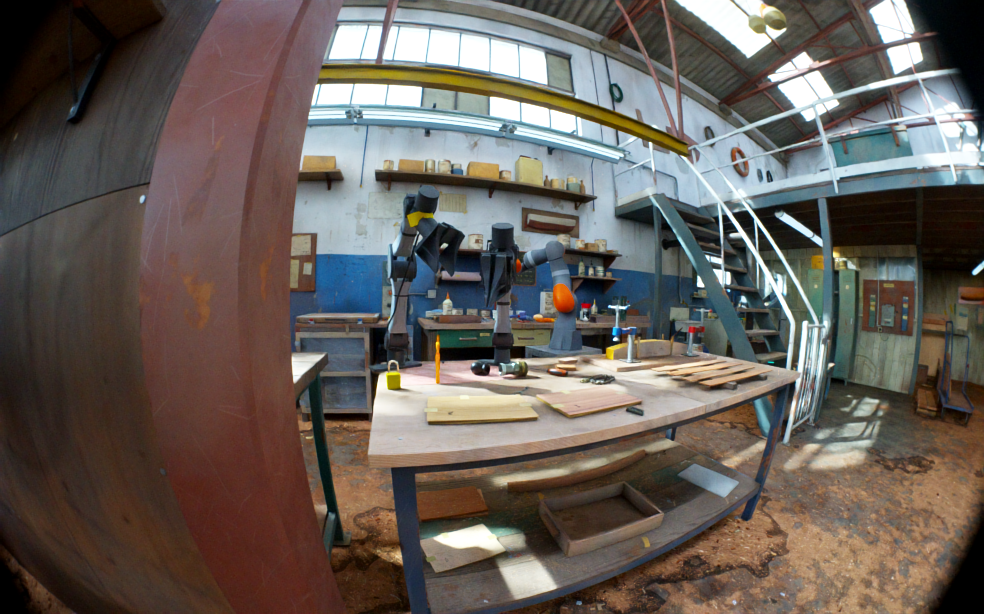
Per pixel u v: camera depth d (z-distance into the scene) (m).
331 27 0.357
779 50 2.656
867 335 2.452
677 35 3.335
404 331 1.126
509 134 2.994
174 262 0.232
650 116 4.021
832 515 0.769
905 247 1.635
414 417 0.689
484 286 0.776
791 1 1.485
